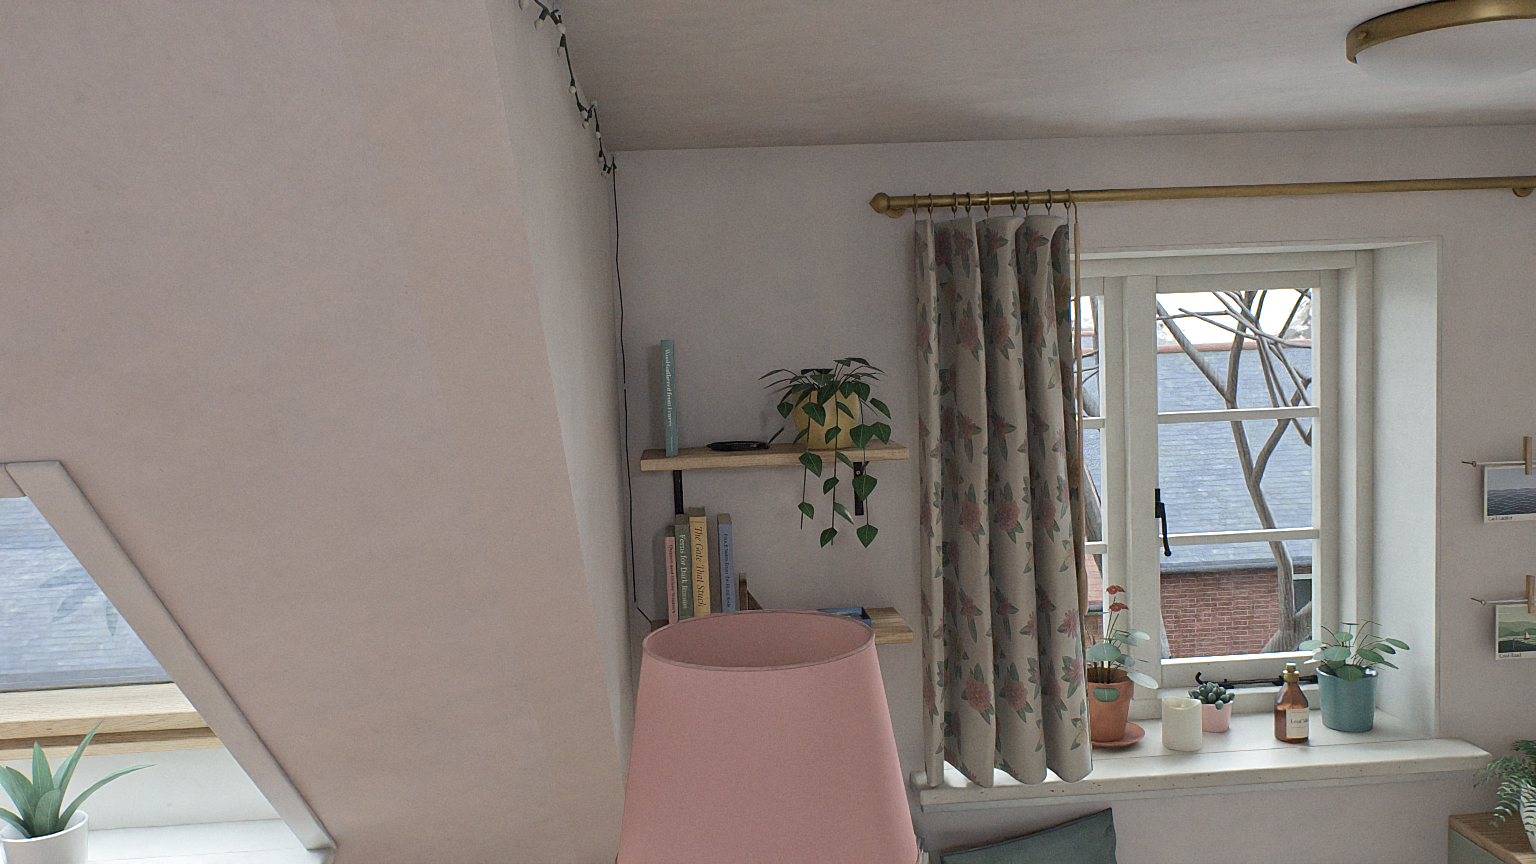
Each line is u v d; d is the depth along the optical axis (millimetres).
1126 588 2602
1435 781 2417
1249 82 1800
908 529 2306
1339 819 2410
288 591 1372
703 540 2116
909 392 2285
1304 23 1448
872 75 1646
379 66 847
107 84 842
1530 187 2306
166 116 866
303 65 842
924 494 2200
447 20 823
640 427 2257
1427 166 2318
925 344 2135
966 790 2246
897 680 2328
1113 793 2357
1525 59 1390
